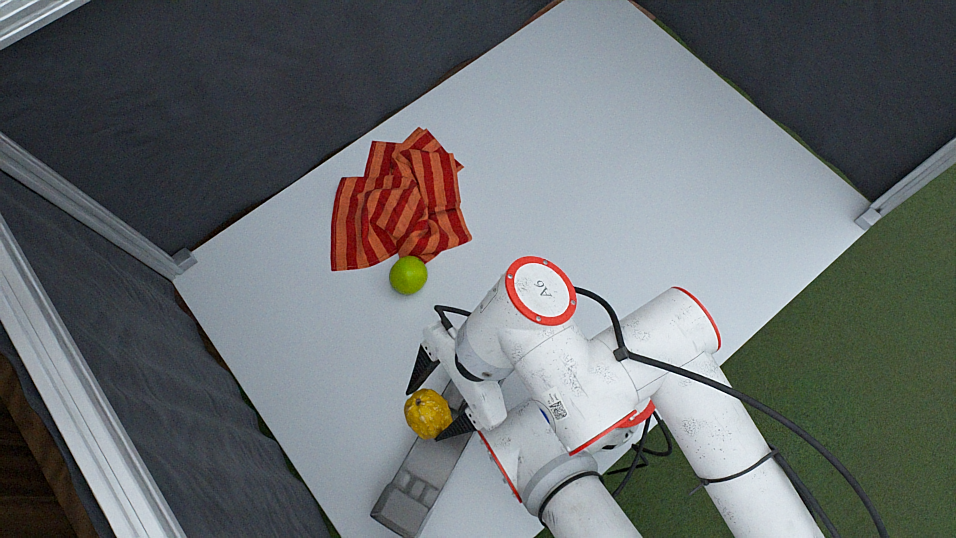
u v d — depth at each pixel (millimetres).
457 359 711
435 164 1216
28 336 512
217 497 677
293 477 998
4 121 755
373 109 1228
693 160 1218
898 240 2129
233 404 969
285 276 1145
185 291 1139
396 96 1243
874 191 1156
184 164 1009
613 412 560
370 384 1067
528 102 1278
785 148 1224
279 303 1126
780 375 1965
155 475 580
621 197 1191
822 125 1165
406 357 1083
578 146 1236
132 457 487
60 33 722
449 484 1003
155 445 626
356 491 1002
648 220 1172
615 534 720
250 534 694
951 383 1944
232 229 1184
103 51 772
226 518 667
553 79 1298
